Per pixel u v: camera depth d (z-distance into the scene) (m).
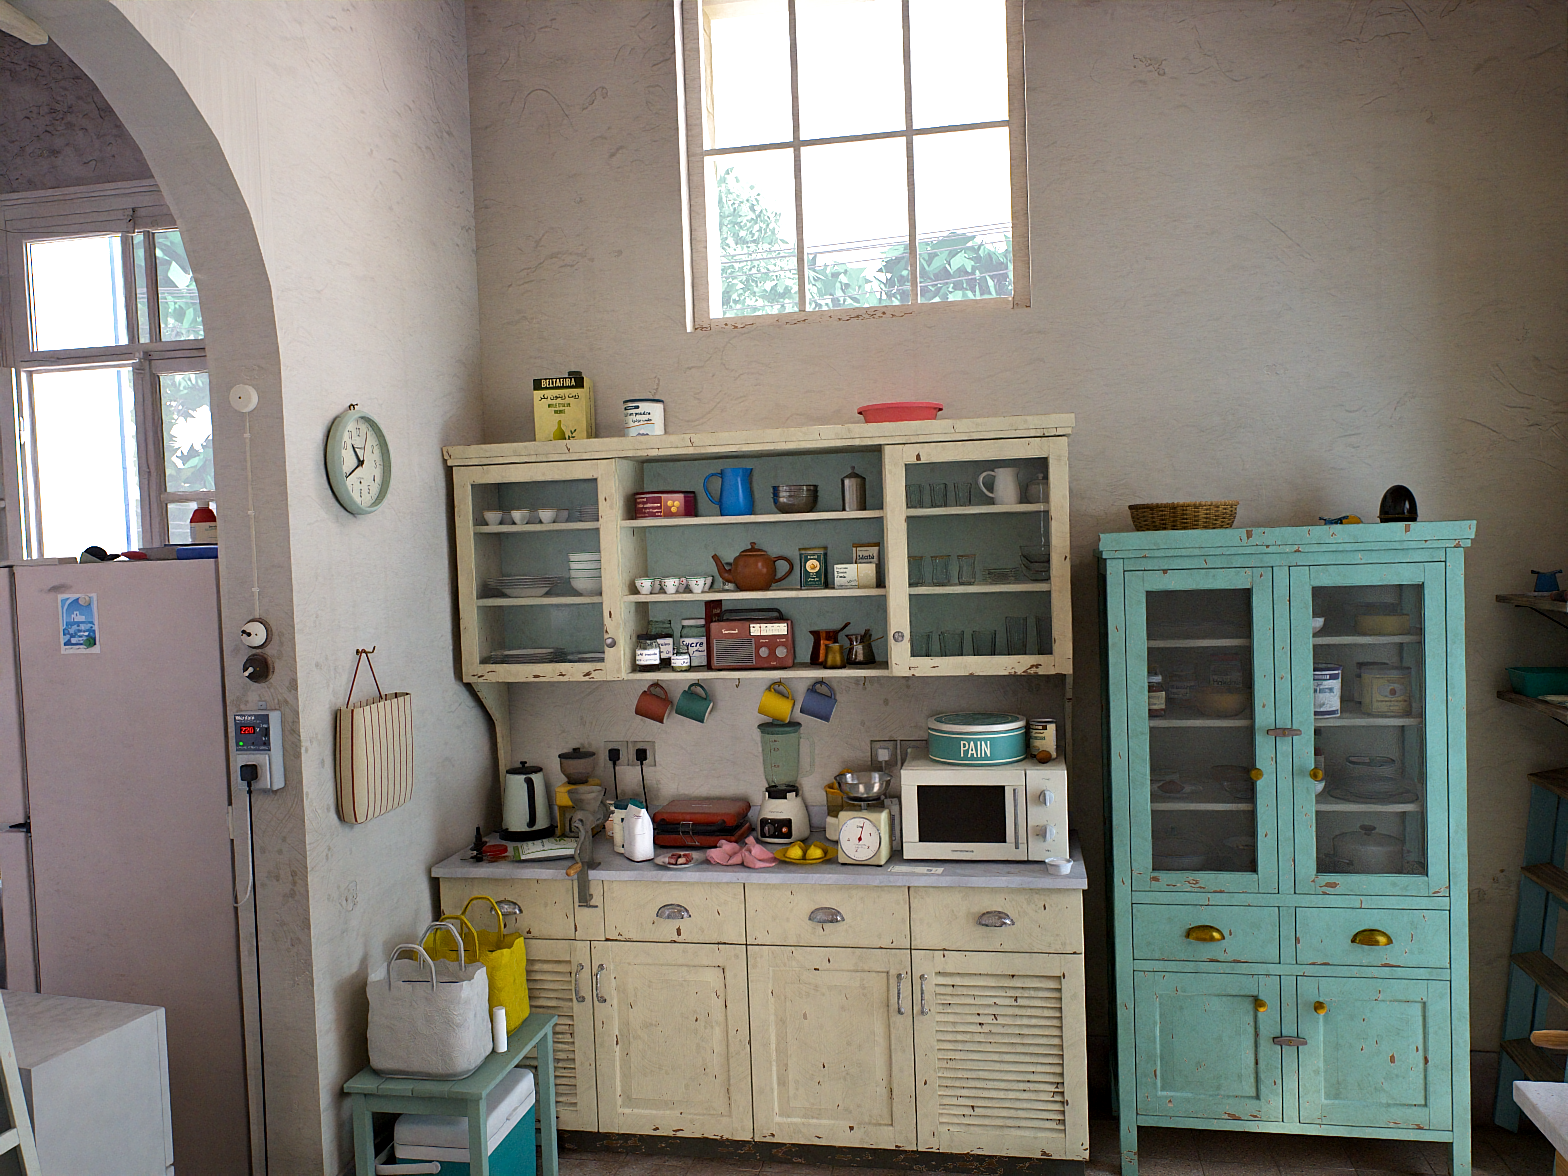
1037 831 3.361
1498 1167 3.356
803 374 3.866
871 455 3.804
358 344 3.311
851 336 3.831
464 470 3.756
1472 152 3.472
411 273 3.614
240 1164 3.179
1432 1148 3.470
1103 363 3.691
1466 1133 3.200
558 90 3.972
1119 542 3.270
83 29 2.506
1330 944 3.241
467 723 3.897
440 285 3.796
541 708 4.089
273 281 2.938
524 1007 3.396
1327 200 3.550
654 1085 3.510
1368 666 3.196
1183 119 3.614
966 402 3.774
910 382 3.804
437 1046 3.055
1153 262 3.650
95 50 2.560
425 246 3.705
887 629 3.554
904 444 3.498
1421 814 3.524
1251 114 3.578
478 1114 3.013
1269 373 3.604
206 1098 3.189
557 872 3.507
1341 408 3.571
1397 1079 3.227
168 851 3.174
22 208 4.355
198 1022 3.182
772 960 3.424
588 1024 3.538
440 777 3.707
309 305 3.086
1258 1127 3.299
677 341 3.938
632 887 3.492
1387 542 3.151
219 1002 3.168
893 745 3.858
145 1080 2.798
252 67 2.879
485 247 4.046
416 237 3.651
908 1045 3.362
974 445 3.460
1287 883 3.254
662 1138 3.588
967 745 3.431
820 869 3.408
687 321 3.942
